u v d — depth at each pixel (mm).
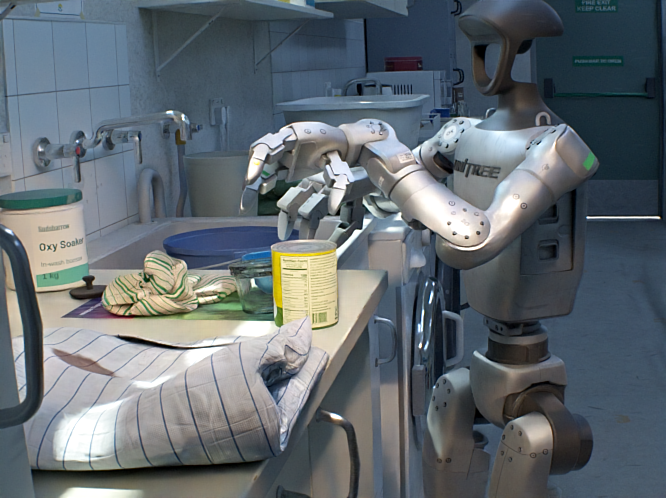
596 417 3201
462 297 3875
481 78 1400
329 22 4385
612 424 3130
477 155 1384
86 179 1924
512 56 1324
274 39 3402
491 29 1317
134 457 742
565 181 1231
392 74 4874
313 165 1258
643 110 6875
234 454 754
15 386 614
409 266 2169
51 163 1773
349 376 1349
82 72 1895
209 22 2255
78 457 747
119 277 1277
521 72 6874
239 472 769
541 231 1338
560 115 6994
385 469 2240
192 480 755
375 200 1570
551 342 4084
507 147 1327
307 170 1265
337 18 4578
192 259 1823
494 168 1338
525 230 1334
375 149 1253
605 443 2976
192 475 765
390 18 5349
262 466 781
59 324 1245
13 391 611
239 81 3003
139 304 1256
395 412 2205
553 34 1338
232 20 2922
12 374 610
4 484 595
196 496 726
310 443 1101
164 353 1052
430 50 5349
